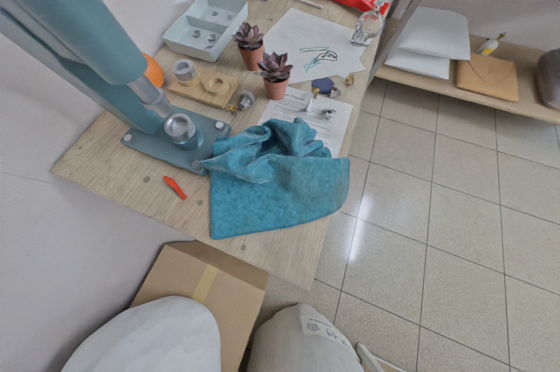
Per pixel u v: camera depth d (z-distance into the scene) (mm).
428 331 895
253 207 273
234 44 414
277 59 293
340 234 1065
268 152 289
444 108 1394
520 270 989
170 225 269
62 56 162
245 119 337
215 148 263
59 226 354
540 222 1080
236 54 401
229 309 590
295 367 492
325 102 349
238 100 354
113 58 146
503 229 1067
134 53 158
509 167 1211
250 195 279
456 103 1411
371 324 907
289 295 955
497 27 1370
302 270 245
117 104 236
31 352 387
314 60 390
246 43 335
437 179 1184
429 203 1127
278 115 339
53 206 333
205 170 287
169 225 269
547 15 1233
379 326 904
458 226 1075
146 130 289
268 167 265
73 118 316
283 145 300
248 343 884
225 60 395
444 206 1119
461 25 1024
